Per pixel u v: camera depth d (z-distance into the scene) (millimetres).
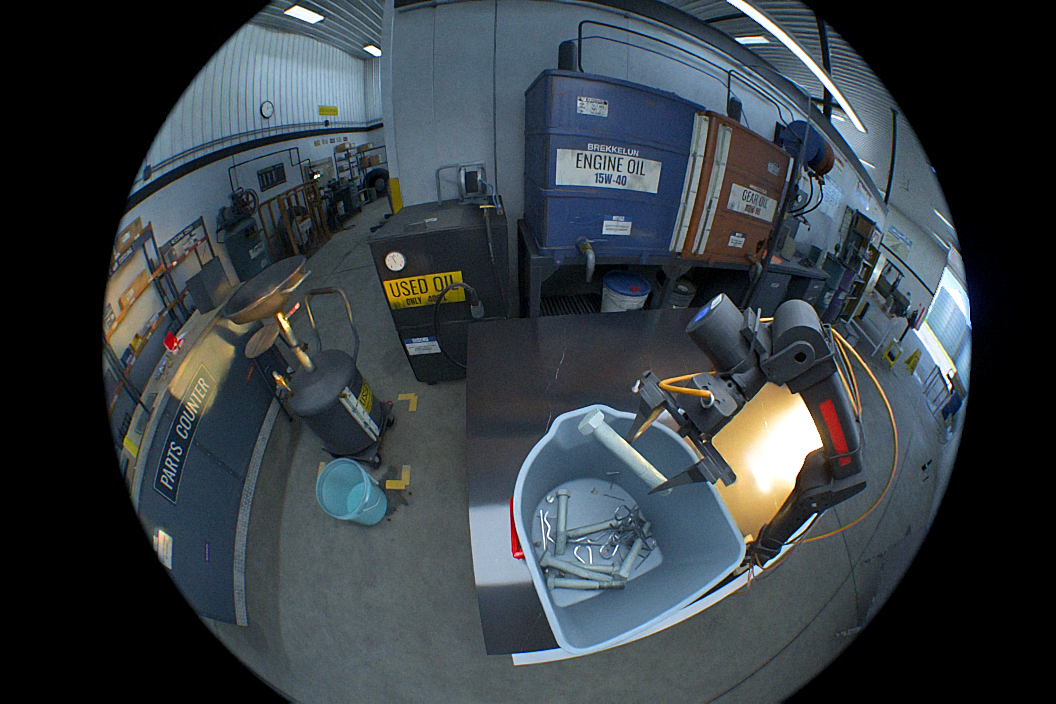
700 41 777
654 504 467
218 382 845
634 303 1603
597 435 290
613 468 539
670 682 395
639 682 441
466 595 842
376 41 3128
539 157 1001
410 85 972
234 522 632
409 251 1101
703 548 318
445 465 1347
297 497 1025
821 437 174
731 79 974
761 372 218
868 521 567
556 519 517
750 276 1527
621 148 922
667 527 422
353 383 1068
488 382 808
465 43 840
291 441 1291
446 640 644
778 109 1022
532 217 1362
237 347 1062
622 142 903
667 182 1044
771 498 483
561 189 1031
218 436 759
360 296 2591
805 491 203
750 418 691
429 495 1209
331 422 973
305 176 3720
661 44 867
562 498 525
